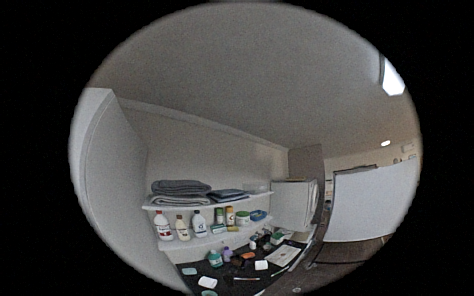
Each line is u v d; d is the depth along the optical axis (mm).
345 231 363
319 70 229
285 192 1002
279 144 1409
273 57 222
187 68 249
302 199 834
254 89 428
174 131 575
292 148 1635
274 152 1404
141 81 207
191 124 674
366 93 203
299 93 419
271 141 1279
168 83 303
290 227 788
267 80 360
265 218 722
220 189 727
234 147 922
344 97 335
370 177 417
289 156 1690
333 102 416
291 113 629
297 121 733
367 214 272
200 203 412
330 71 208
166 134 532
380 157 1230
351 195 533
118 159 114
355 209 425
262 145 1234
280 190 1055
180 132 606
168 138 539
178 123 601
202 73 299
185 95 427
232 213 597
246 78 353
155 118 477
